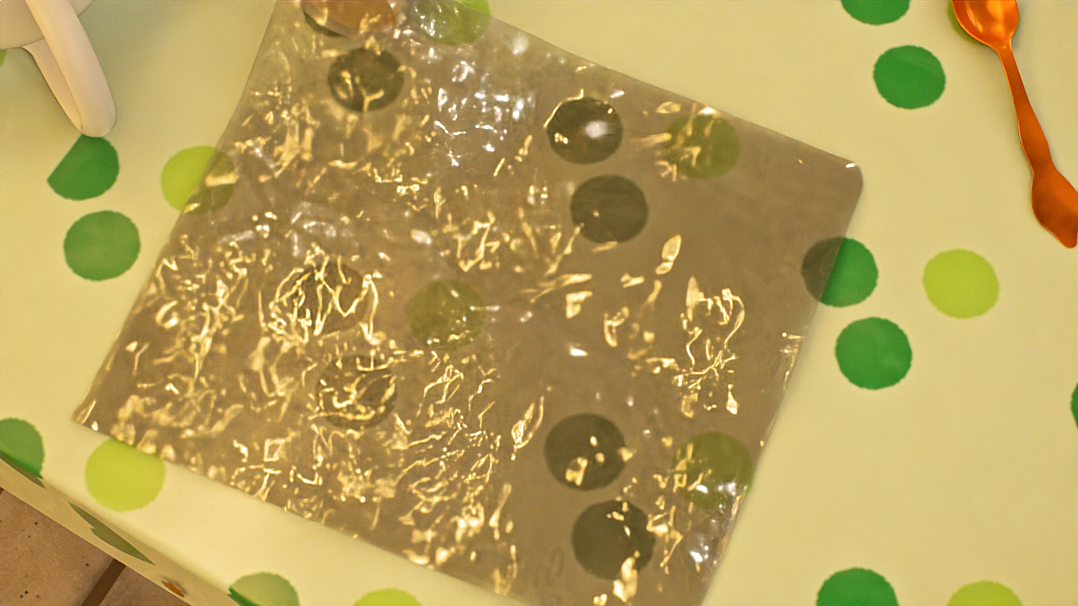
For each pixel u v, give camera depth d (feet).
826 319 2.386
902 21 2.538
